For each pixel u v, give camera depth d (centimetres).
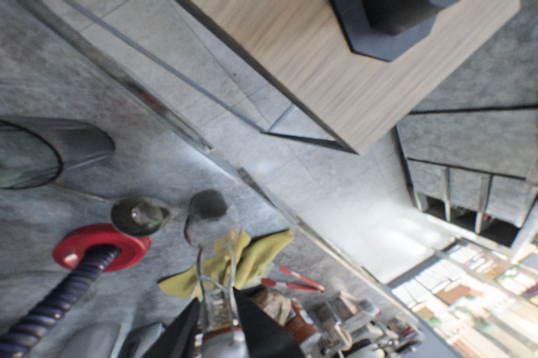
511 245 149.4
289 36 24.7
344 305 63.9
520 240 129.9
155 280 34.0
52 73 16.6
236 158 116.3
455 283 330.2
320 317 64.7
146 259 30.8
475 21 32.3
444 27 31.1
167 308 39.4
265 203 33.0
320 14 24.5
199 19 23.1
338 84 30.3
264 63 25.4
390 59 30.1
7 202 20.5
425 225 262.6
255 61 25.3
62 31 18.2
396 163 169.6
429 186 159.3
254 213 33.2
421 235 276.9
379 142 148.9
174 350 7.9
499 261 275.4
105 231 23.9
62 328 32.8
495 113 81.9
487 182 110.3
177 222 29.0
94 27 69.9
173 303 39.2
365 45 27.6
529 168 89.8
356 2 24.4
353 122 35.2
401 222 234.1
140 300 35.5
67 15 66.4
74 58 16.5
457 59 35.3
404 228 245.9
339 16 24.8
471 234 179.7
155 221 25.8
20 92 16.5
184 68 84.8
